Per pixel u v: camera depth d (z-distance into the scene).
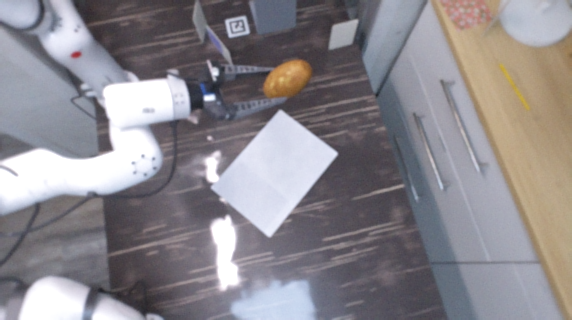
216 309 0.900
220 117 0.691
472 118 1.032
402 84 1.445
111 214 0.965
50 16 0.723
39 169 0.588
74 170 0.582
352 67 1.099
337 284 0.920
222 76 0.634
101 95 0.993
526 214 0.879
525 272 0.956
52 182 0.596
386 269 0.931
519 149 0.924
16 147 1.809
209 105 0.680
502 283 1.072
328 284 0.920
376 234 0.957
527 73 0.987
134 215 0.965
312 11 1.155
